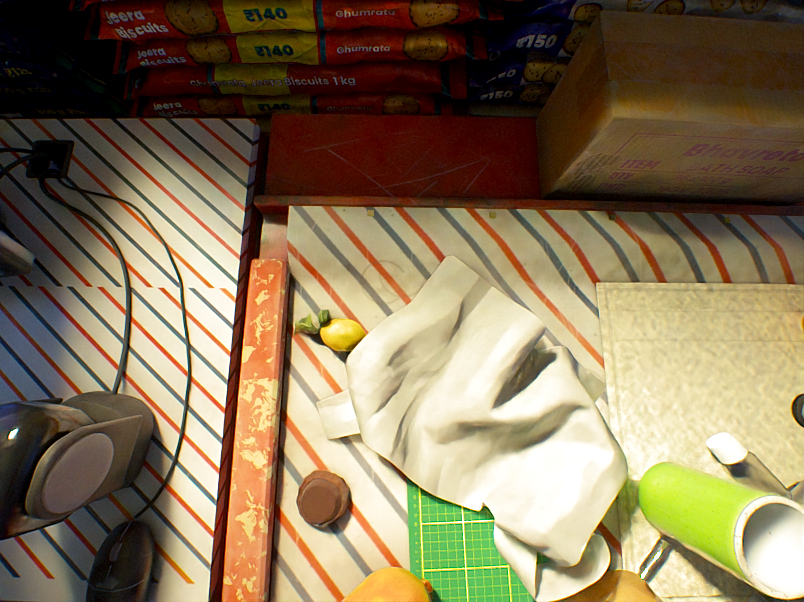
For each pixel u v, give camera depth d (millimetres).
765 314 446
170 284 429
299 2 398
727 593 382
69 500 289
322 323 420
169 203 451
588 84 359
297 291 449
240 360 443
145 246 439
